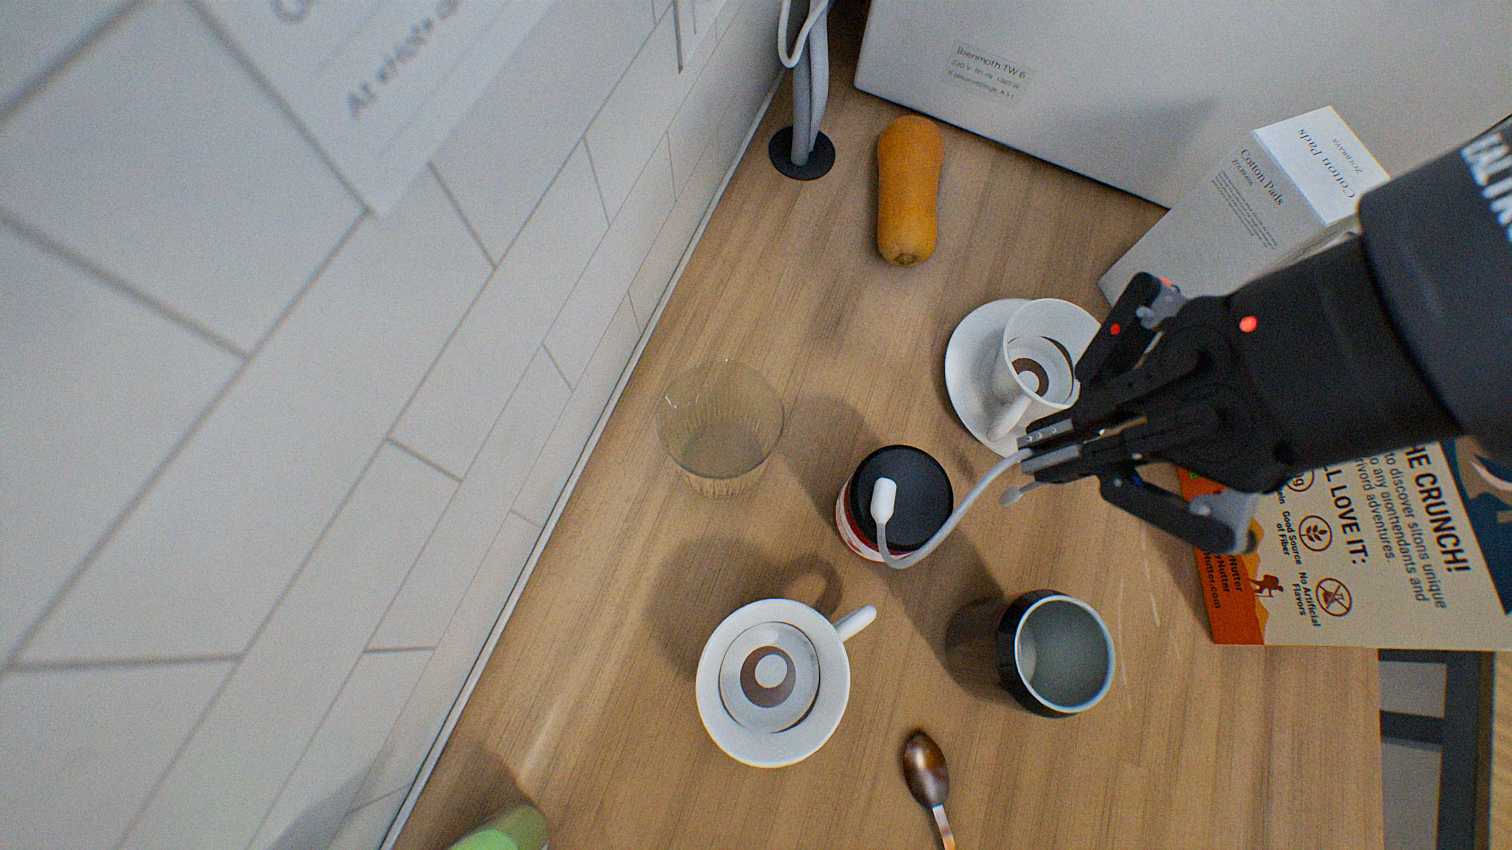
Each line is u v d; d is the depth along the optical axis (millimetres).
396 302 216
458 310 253
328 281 185
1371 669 497
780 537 465
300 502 206
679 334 511
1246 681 478
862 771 417
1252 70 482
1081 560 493
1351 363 210
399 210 203
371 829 343
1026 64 538
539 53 244
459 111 211
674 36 359
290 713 239
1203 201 464
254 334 168
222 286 155
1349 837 449
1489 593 307
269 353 174
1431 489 335
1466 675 687
